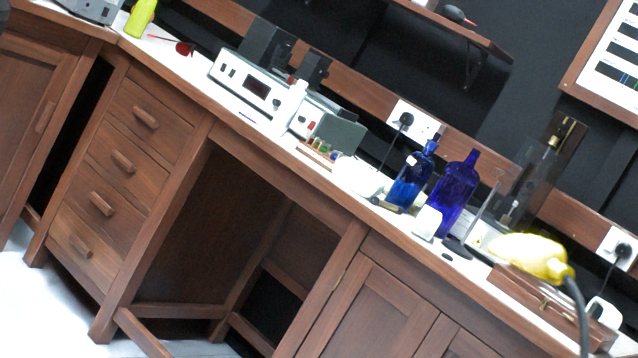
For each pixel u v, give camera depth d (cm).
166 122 240.4
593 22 237.6
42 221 266.8
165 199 235.7
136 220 241.6
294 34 301.3
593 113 234.0
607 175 226.6
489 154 241.7
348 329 196.2
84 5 239.3
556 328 173.9
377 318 192.2
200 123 232.2
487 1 258.5
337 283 198.4
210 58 323.7
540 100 243.9
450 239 213.2
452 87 261.4
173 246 252.0
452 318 181.1
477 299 175.2
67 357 228.4
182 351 270.5
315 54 252.9
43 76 244.6
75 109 340.2
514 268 189.2
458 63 261.4
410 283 188.3
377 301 192.9
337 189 199.7
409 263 189.2
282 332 284.9
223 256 272.9
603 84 229.4
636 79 224.1
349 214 200.4
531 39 248.2
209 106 227.8
